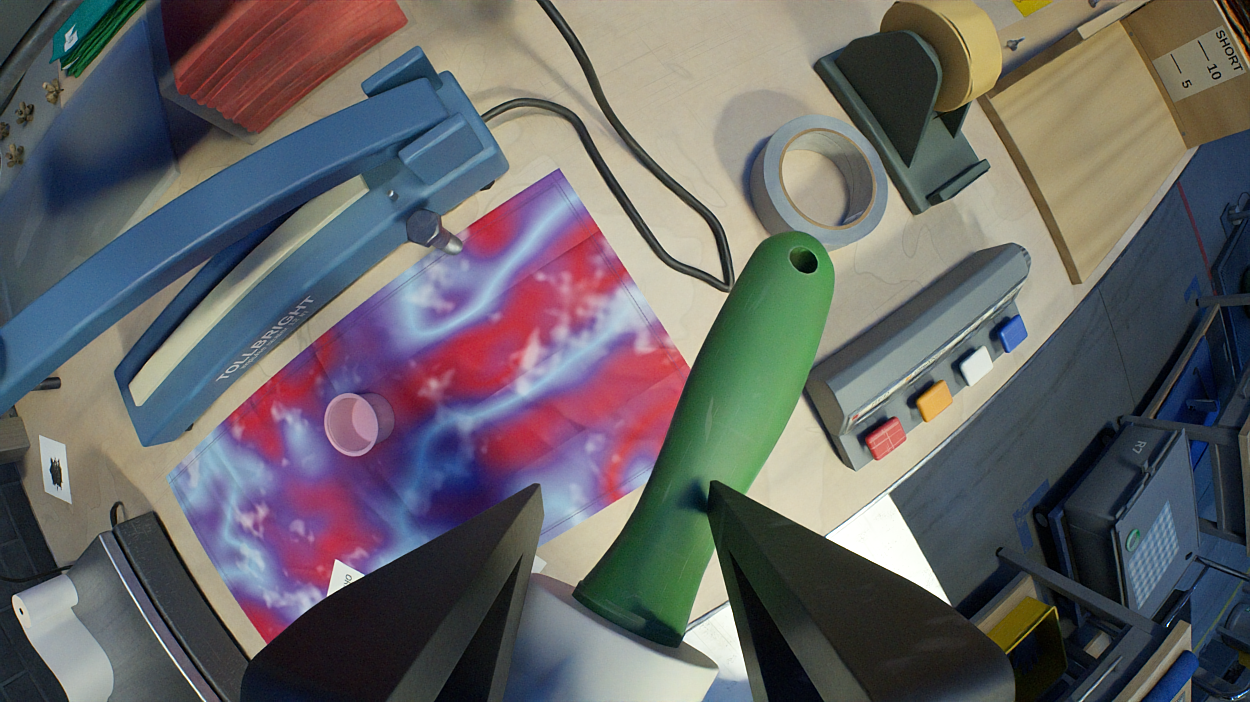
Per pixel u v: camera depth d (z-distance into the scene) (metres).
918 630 0.052
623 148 0.422
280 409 0.415
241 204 0.254
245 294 0.350
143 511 0.410
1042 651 1.154
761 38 0.425
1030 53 0.403
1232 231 1.412
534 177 0.421
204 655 0.352
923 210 0.413
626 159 0.422
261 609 0.414
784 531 0.086
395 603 0.063
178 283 0.411
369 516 0.418
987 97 0.415
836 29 0.427
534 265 0.420
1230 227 1.409
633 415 0.423
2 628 0.662
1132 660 0.653
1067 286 0.436
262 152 0.264
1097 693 0.662
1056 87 0.417
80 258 0.391
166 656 0.313
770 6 0.425
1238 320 1.370
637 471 0.424
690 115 0.424
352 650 0.051
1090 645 1.195
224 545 0.413
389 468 0.418
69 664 0.262
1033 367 1.375
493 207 0.420
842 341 0.428
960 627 0.050
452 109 0.357
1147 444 1.070
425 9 0.416
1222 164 1.420
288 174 0.269
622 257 0.423
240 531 0.414
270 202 0.264
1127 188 0.421
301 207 0.346
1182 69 0.368
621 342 0.423
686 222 0.424
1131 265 1.391
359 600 0.062
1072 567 1.215
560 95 0.421
